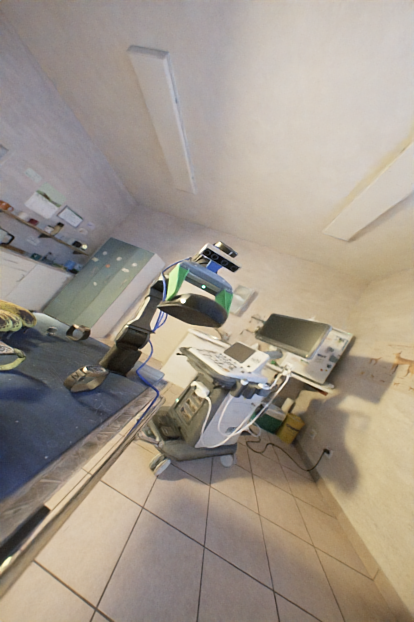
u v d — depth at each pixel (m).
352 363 2.018
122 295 2.635
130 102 1.634
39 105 1.779
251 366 1.281
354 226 1.870
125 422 0.396
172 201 2.888
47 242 2.585
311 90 1.109
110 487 0.837
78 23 1.252
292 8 0.875
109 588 0.561
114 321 2.889
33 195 2.150
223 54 1.114
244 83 1.202
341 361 2.198
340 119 1.181
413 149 1.136
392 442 1.226
